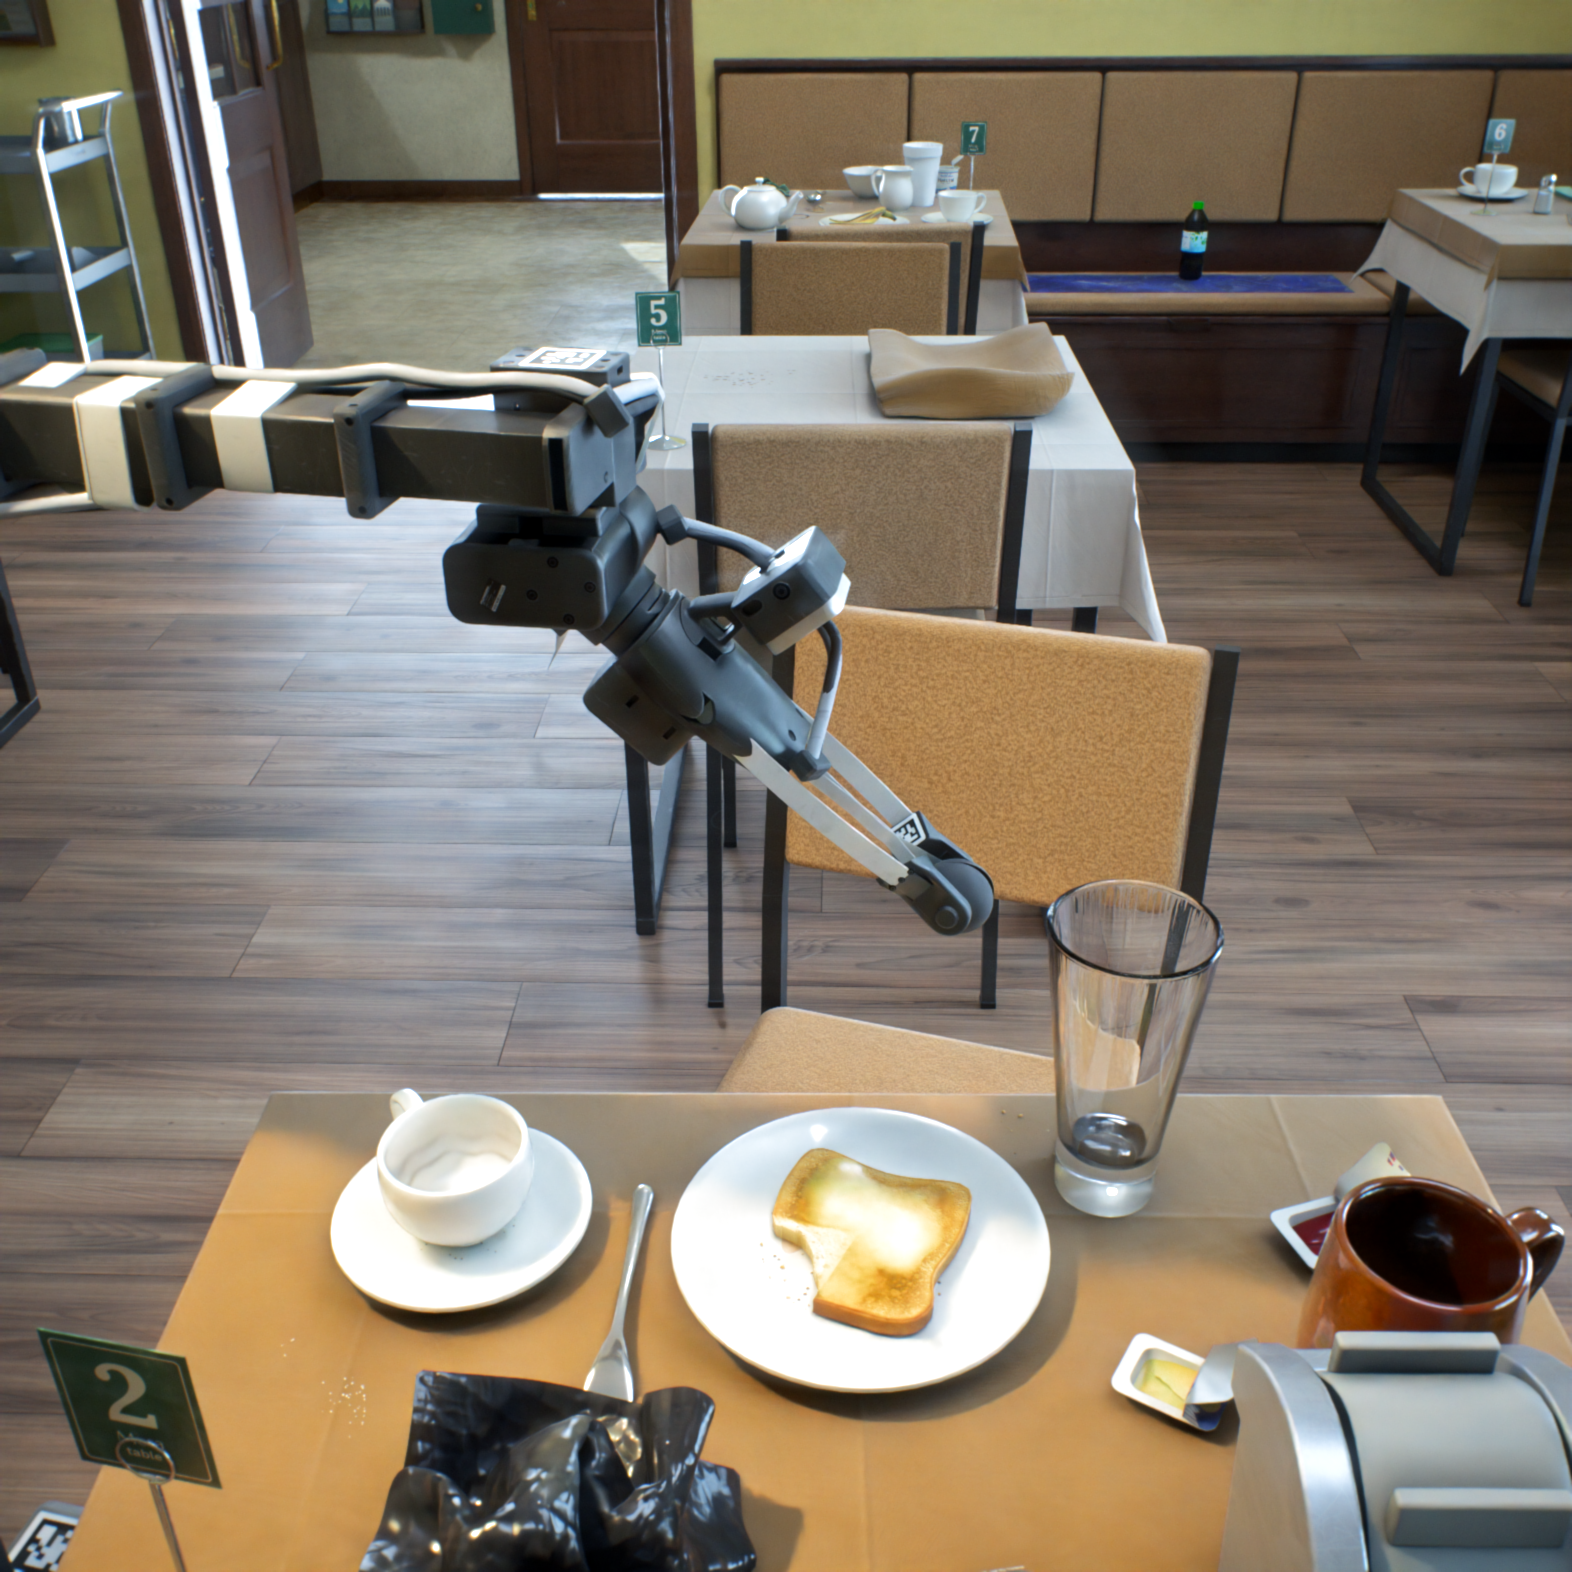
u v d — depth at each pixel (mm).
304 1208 879
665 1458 661
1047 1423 751
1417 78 4230
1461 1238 727
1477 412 3478
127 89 4427
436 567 3771
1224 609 3514
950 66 4266
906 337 2522
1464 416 4296
